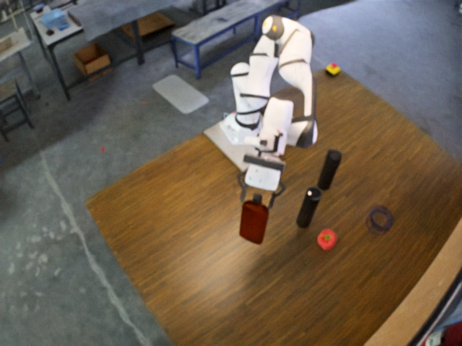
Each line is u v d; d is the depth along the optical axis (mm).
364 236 1404
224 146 1708
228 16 3431
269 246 1400
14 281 2159
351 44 3932
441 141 2917
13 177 2763
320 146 1720
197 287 1300
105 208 1526
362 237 1402
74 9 3010
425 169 1616
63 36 2816
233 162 1662
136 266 1355
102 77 3576
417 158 1663
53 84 3577
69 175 2759
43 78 3677
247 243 1411
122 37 3803
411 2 5164
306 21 4273
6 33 4732
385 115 1865
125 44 3986
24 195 2640
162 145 2927
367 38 4060
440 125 3056
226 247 1403
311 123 1100
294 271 1327
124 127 3076
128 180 1619
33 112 3296
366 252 1357
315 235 1421
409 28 4392
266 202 1529
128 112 3197
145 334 1979
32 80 3486
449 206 1467
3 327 1921
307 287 1283
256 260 1364
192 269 1347
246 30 4085
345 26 4237
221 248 1401
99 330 1982
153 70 3596
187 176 1625
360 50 3852
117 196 1565
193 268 1349
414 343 586
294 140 1124
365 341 1121
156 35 4077
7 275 2184
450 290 645
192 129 3030
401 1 5118
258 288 1291
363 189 1554
